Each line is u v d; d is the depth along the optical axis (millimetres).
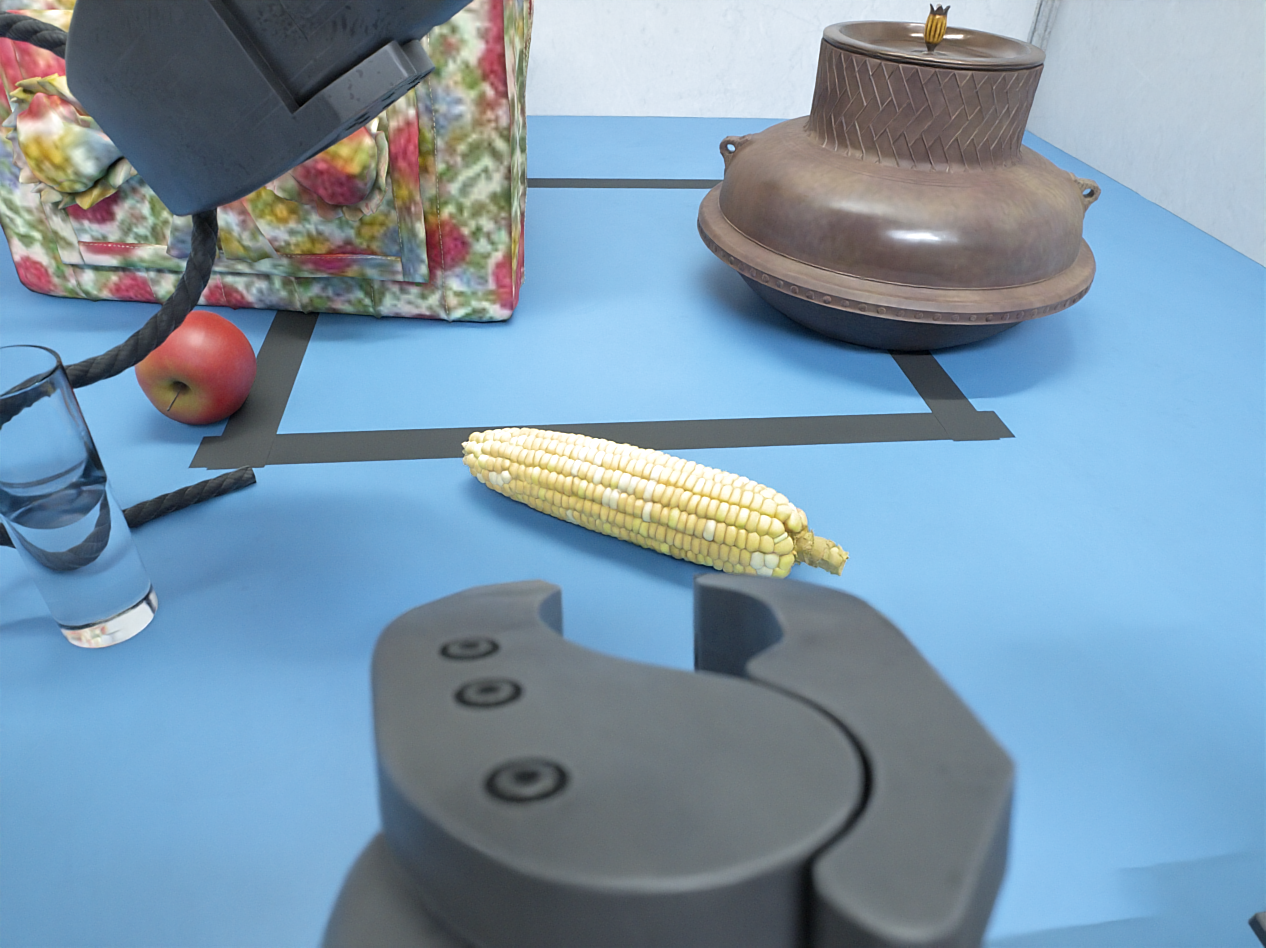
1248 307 691
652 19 1011
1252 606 404
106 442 470
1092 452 505
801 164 548
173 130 292
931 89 503
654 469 395
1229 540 444
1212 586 414
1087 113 1000
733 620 147
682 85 1061
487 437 429
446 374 544
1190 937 275
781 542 377
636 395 534
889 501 458
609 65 1036
